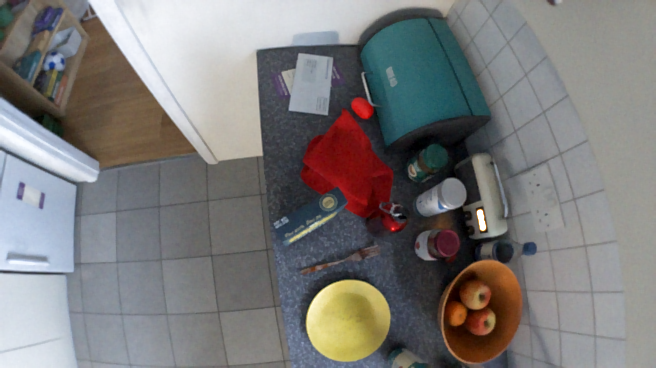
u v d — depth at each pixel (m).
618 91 0.123
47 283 1.016
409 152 0.723
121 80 1.698
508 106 0.558
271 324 1.354
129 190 1.473
